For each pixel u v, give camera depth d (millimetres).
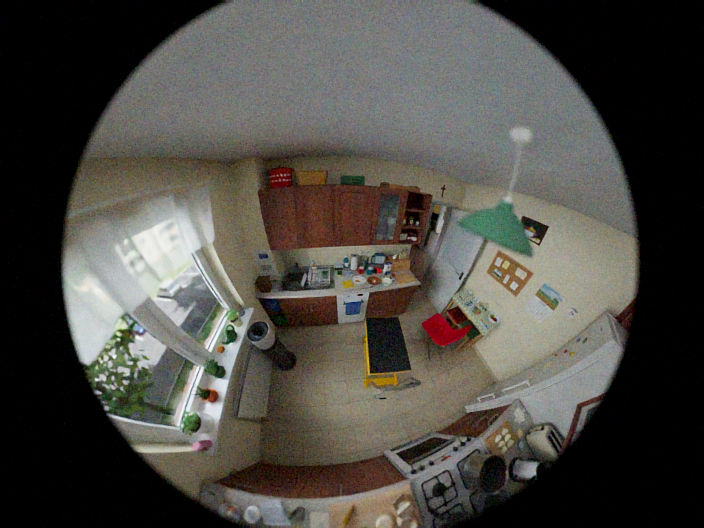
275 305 1686
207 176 666
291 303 1676
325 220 1425
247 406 665
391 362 1146
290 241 1477
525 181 531
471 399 951
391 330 1481
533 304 812
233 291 1113
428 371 1447
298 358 1623
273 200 1194
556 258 573
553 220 568
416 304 2599
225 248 995
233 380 730
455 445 344
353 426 917
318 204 1312
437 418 877
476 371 1267
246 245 1370
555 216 538
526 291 924
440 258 2355
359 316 2062
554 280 590
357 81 213
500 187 1099
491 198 1329
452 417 835
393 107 336
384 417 996
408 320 2270
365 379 1332
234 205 1095
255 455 424
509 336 1054
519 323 954
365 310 1995
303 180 1197
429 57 92
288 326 1971
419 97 244
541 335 634
